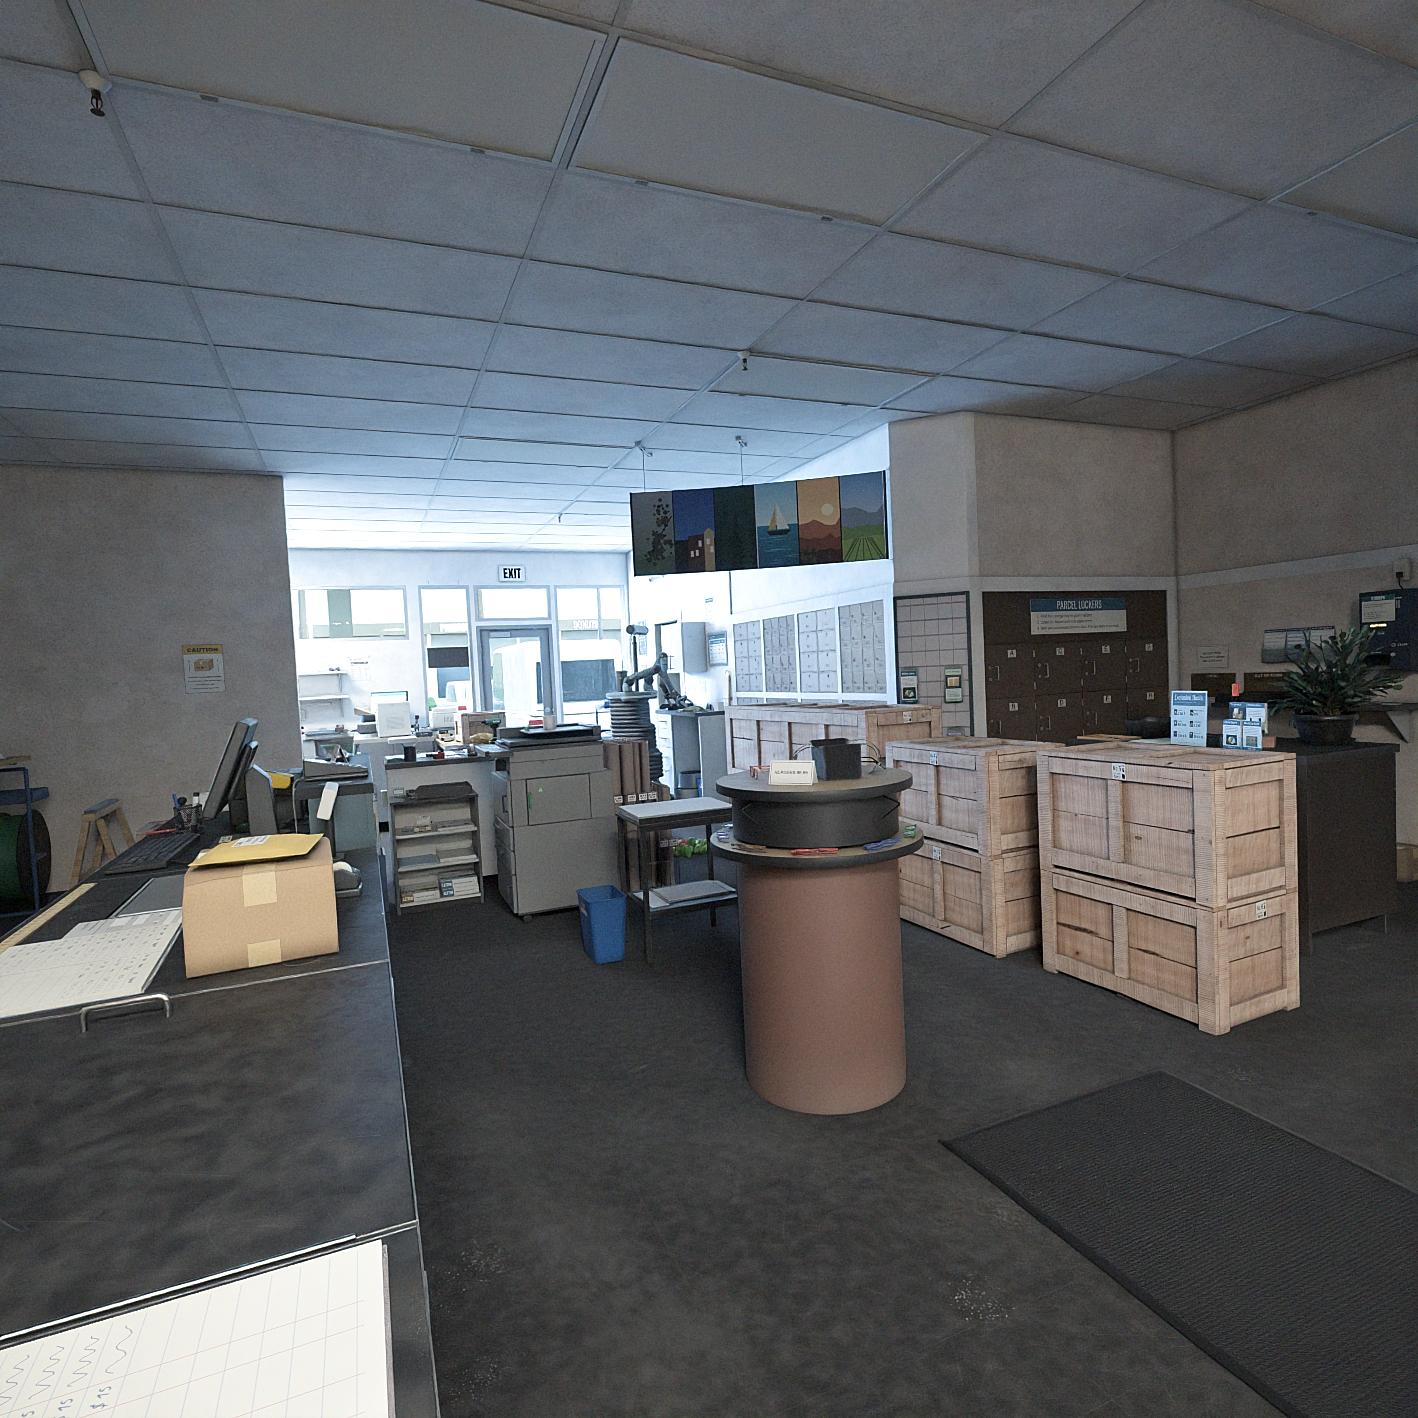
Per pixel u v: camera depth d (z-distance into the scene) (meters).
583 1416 1.582
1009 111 2.458
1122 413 5.650
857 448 5.947
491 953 4.294
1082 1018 3.197
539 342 3.981
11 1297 0.644
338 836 2.343
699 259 3.253
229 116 2.318
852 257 3.290
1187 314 4.022
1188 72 2.328
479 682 10.312
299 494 6.839
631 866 5.198
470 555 10.236
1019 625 5.633
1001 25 2.121
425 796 5.140
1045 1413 1.542
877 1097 2.634
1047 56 2.239
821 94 2.335
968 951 3.986
